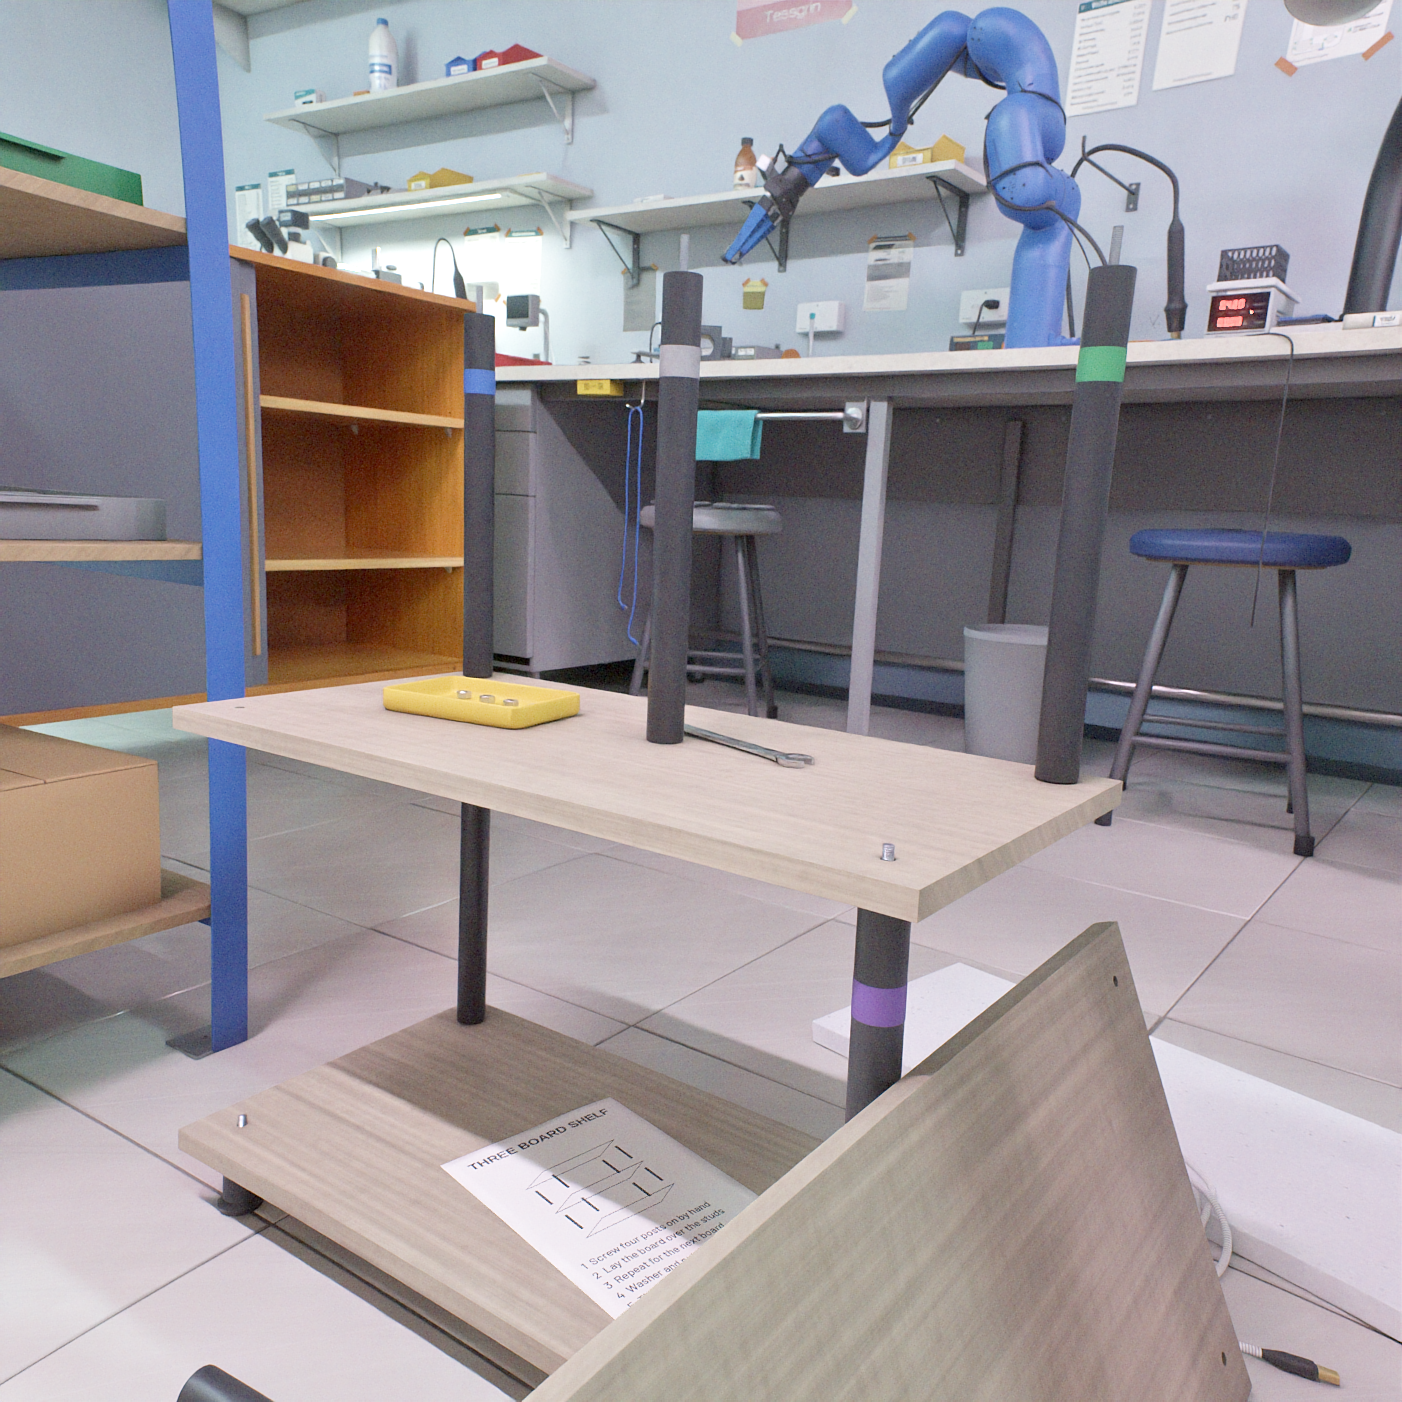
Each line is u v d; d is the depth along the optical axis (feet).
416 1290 2.411
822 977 4.383
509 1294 2.336
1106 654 9.083
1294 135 8.064
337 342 8.628
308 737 2.439
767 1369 1.385
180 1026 3.815
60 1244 2.792
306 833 5.864
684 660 2.512
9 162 3.096
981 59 7.033
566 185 11.077
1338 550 6.294
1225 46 8.235
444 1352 2.469
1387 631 8.043
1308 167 8.035
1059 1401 1.892
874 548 7.338
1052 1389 1.884
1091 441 2.222
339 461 8.766
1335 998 4.503
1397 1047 4.135
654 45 10.829
